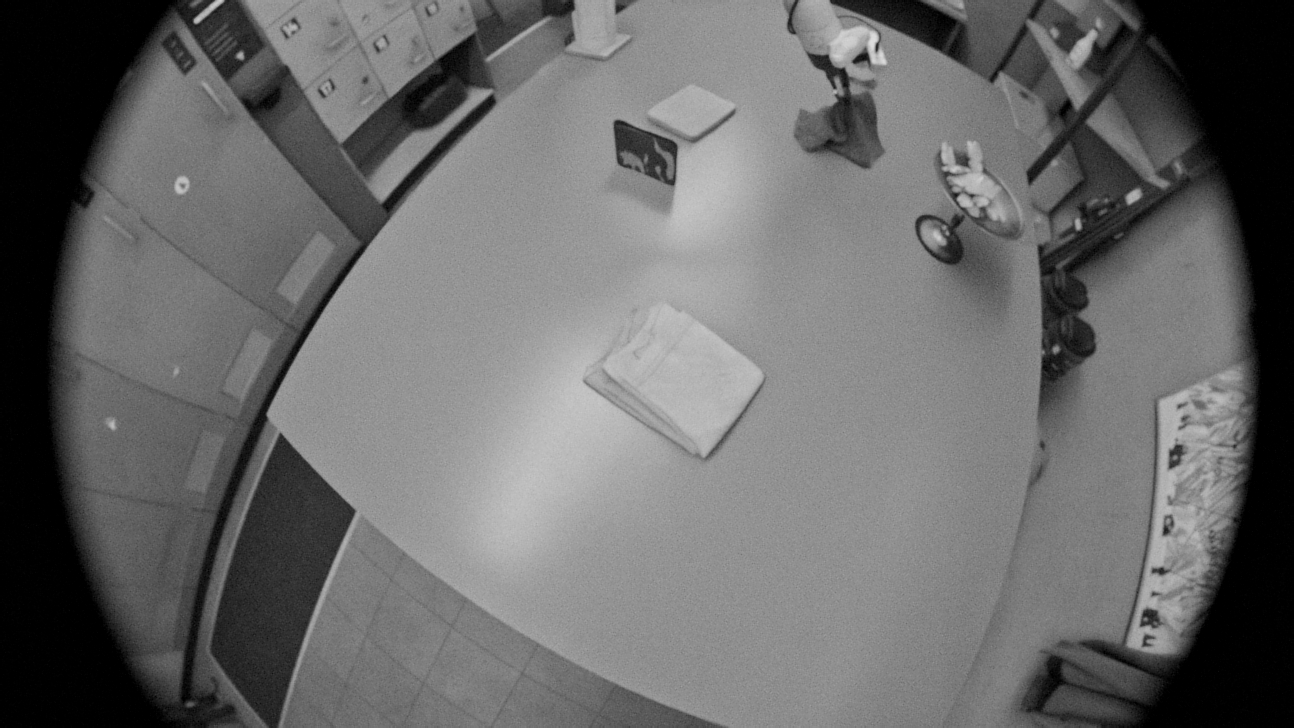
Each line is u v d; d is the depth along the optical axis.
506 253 0.615
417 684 1.089
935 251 0.623
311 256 1.327
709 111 0.705
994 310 0.589
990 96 0.859
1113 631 0.383
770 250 0.616
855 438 0.520
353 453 0.510
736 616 0.448
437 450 0.515
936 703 0.384
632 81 0.768
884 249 0.623
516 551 0.474
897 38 0.931
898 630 0.430
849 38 0.451
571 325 0.574
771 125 0.720
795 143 0.703
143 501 0.718
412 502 0.490
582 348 0.562
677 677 0.422
